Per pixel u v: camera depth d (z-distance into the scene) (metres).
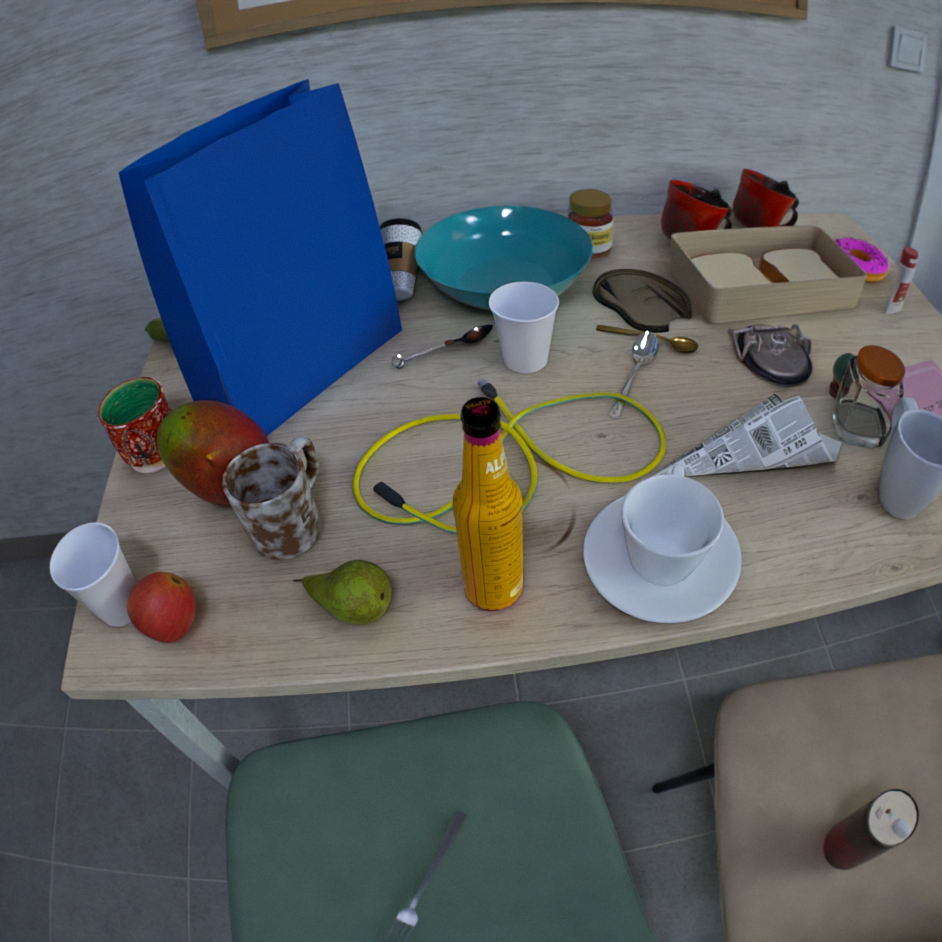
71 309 1.161
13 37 0.765
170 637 0.611
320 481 0.770
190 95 0.914
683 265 0.937
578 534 0.695
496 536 0.559
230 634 0.646
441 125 1.006
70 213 1.021
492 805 0.770
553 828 0.741
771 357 0.830
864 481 0.702
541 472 0.753
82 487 1.505
